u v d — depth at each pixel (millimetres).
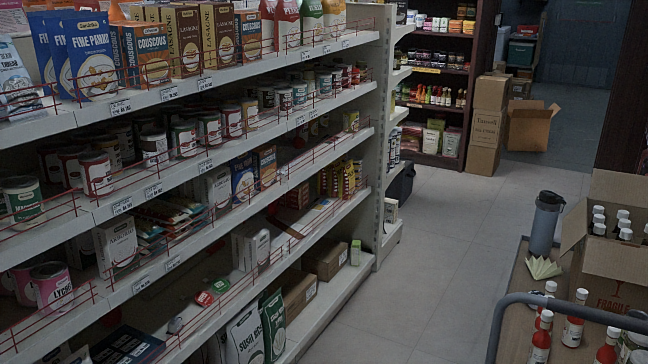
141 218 1650
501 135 4577
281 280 2597
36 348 1176
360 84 2603
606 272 1489
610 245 1496
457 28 4266
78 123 1156
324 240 2968
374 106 2826
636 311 1468
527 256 1954
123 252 1412
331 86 2320
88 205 1280
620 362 1408
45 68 1253
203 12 1560
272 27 1964
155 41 1358
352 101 2879
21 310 1292
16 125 1049
